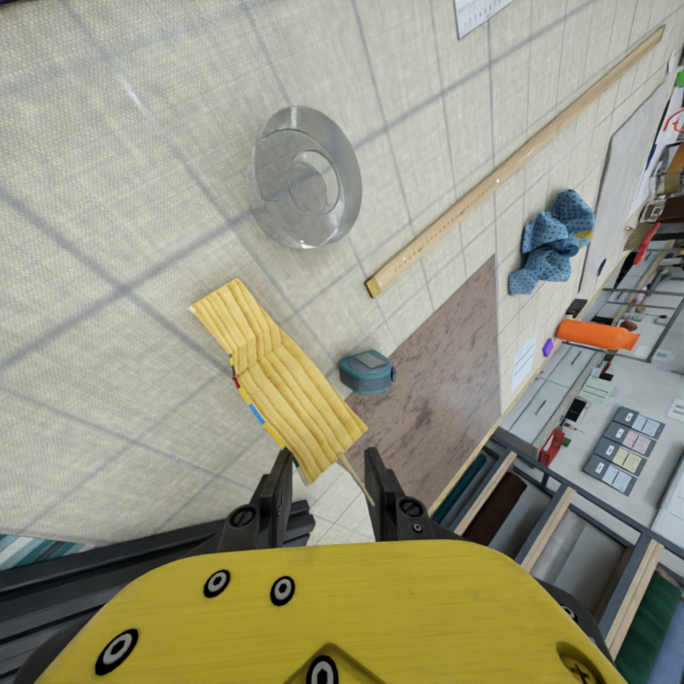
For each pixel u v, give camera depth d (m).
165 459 0.211
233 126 0.161
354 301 0.271
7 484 0.157
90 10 0.116
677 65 0.606
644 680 0.932
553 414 1.697
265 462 0.278
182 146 0.150
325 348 0.270
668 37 0.516
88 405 0.167
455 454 0.653
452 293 0.379
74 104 0.122
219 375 0.212
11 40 0.107
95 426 0.174
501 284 0.465
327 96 0.186
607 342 0.705
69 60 0.117
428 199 0.282
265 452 0.272
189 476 0.229
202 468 0.234
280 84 0.167
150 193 0.149
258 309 0.186
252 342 0.174
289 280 0.219
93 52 0.120
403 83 0.217
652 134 0.683
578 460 1.769
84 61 0.120
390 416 0.396
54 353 0.149
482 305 0.447
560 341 0.907
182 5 0.131
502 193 0.363
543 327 0.720
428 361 0.405
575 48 0.344
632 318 1.818
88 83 0.123
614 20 0.376
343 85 0.190
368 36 0.188
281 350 0.142
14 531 0.168
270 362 0.138
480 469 2.022
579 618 0.054
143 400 0.185
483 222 0.361
